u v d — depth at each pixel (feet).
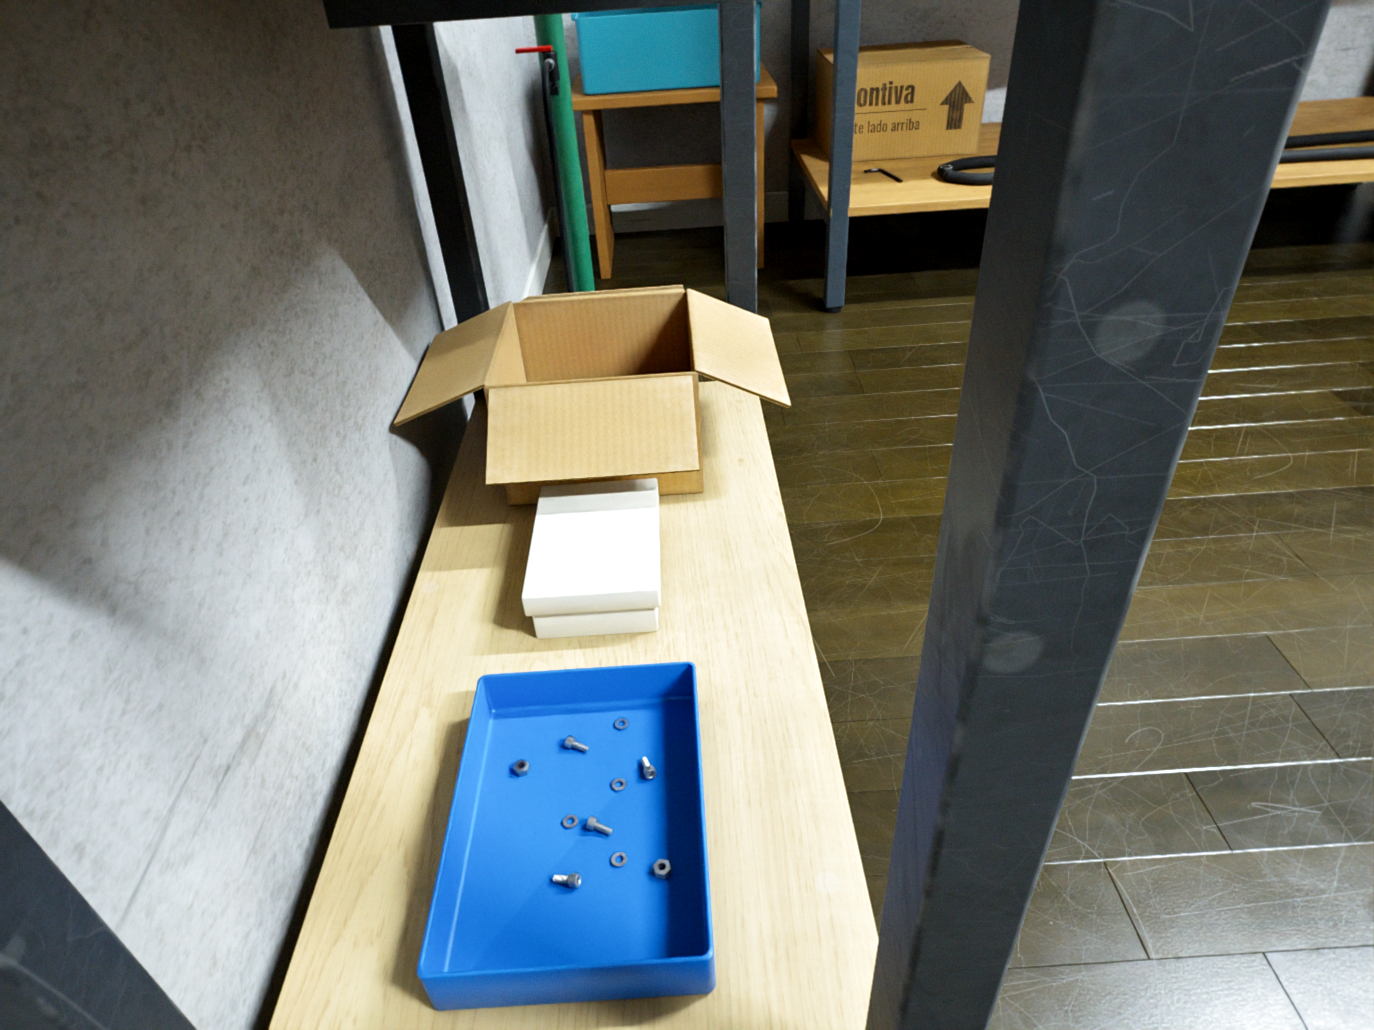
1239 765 2.606
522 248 5.435
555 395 2.607
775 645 2.296
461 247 3.171
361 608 2.409
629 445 2.535
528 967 1.515
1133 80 0.425
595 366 3.296
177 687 1.534
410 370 2.993
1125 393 0.530
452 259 3.196
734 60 2.840
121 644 1.392
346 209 2.494
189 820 1.544
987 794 0.765
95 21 1.430
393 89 3.010
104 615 1.357
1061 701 0.695
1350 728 2.691
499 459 2.530
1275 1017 2.043
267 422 1.933
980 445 0.611
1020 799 0.771
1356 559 3.317
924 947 0.920
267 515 1.905
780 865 1.786
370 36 2.804
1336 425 4.077
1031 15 0.482
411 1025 1.572
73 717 1.275
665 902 1.725
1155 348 0.512
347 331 2.441
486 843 1.854
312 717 2.060
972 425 0.625
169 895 1.473
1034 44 0.481
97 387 1.375
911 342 5.036
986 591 0.626
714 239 6.660
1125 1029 2.040
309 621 2.078
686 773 1.971
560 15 3.468
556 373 3.308
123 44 1.501
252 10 1.992
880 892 2.346
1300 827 2.432
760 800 1.914
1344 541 3.405
